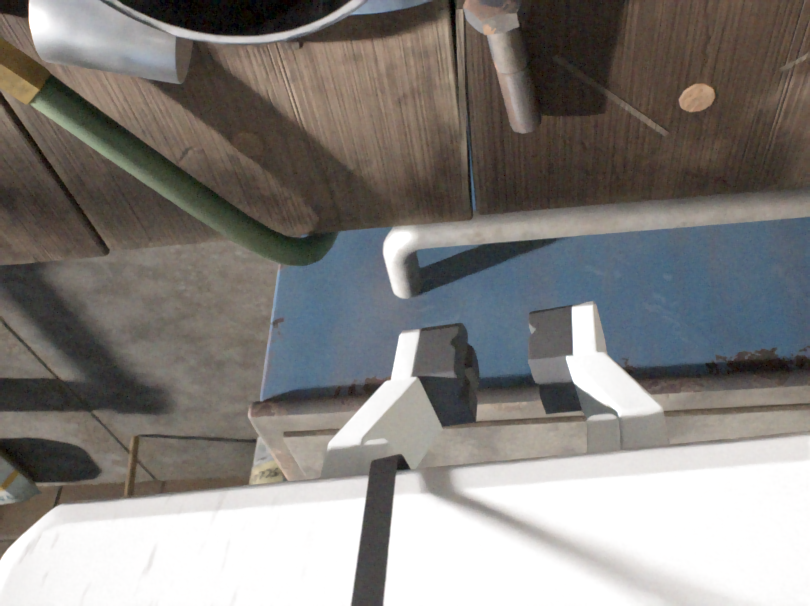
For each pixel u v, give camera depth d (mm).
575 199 328
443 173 318
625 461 125
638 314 410
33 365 2165
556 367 160
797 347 386
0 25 265
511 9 236
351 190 327
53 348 2093
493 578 117
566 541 117
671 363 390
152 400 2316
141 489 2789
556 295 425
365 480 140
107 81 283
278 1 152
